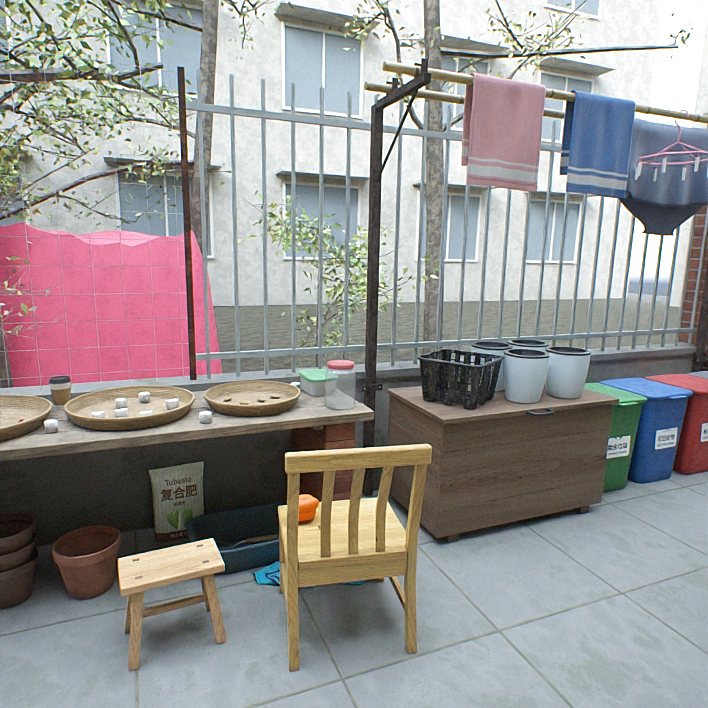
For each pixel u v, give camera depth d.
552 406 2.078
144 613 1.466
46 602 1.659
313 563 1.393
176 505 2.004
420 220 2.377
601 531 2.153
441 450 1.933
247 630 1.553
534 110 1.980
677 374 2.966
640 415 2.553
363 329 7.756
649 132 2.460
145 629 1.550
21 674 1.378
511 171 1.986
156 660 1.433
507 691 1.353
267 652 1.470
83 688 1.338
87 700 1.302
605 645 1.520
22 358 3.393
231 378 2.161
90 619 1.587
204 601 1.540
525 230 2.611
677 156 2.556
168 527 2.007
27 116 3.995
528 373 2.068
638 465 2.597
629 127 2.167
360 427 2.397
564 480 2.203
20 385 3.415
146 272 3.609
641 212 2.636
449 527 2.015
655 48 4.675
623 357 2.931
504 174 1.979
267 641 1.511
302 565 1.387
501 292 2.623
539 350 2.308
